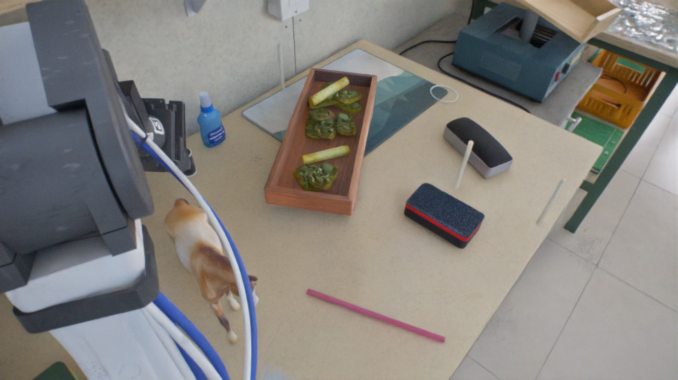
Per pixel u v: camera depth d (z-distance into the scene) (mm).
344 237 644
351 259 618
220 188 703
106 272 213
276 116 830
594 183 1439
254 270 601
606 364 1274
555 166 765
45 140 185
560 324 1359
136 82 664
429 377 509
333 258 619
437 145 792
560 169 760
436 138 805
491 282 600
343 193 653
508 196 711
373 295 581
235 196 693
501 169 734
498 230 662
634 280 1478
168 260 607
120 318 227
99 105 195
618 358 1288
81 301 208
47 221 188
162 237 634
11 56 225
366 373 510
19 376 492
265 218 664
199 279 465
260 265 607
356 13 1004
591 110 1708
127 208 203
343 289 585
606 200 1732
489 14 1109
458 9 1413
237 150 766
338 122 745
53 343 520
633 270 1506
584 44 1058
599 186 1433
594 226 1637
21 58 227
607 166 1375
